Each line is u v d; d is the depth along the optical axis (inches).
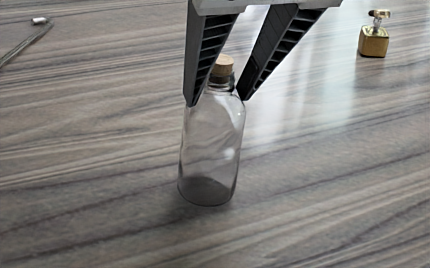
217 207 20.17
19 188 19.84
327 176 22.09
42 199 19.56
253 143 23.24
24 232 18.32
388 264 18.86
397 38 31.84
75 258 17.73
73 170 20.87
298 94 26.41
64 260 17.62
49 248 17.92
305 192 21.25
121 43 28.35
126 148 22.16
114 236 18.62
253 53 19.50
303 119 24.90
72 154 21.55
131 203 19.88
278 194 21.02
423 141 24.50
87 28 29.16
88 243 18.26
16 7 30.10
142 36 29.11
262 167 22.13
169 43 28.84
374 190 21.72
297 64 28.52
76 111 23.66
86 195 19.94
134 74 26.30
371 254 19.14
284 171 22.07
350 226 20.09
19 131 22.25
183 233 19.05
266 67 19.31
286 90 26.57
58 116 23.27
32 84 24.82
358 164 22.85
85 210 19.38
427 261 19.13
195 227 19.32
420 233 20.14
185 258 18.22
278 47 18.79
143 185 20.65
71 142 22.09
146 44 28.53
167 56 27.84
